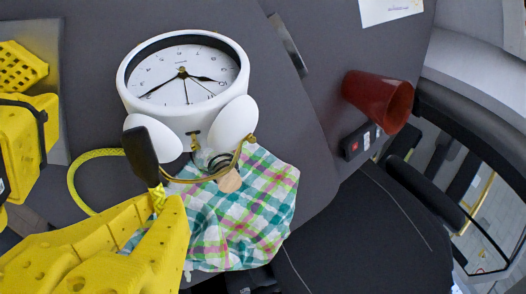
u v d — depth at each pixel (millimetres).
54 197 227
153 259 62
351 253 382
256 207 266
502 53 128
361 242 384
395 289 247
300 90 229
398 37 246
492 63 155
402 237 316
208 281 1644
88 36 165
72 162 212
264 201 271
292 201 269
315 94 258
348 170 342
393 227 349
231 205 265
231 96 119
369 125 288
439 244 233
